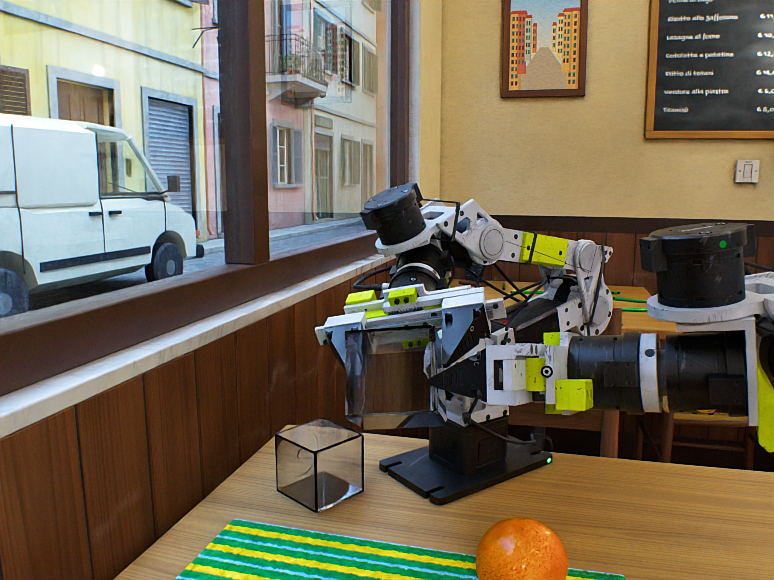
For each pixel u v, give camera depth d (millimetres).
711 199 2284
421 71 2109
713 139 2251
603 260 879
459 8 2416
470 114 2467
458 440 786
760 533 661
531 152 2429
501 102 2430
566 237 2444
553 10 2316
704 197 2290
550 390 421
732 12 2159
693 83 2229
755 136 2197
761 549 631
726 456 2407
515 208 2478
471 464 786
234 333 928
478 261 761
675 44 2225
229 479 797
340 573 595
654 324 1700
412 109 2128
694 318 401
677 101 2253
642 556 625
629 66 2288
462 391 443
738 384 395
